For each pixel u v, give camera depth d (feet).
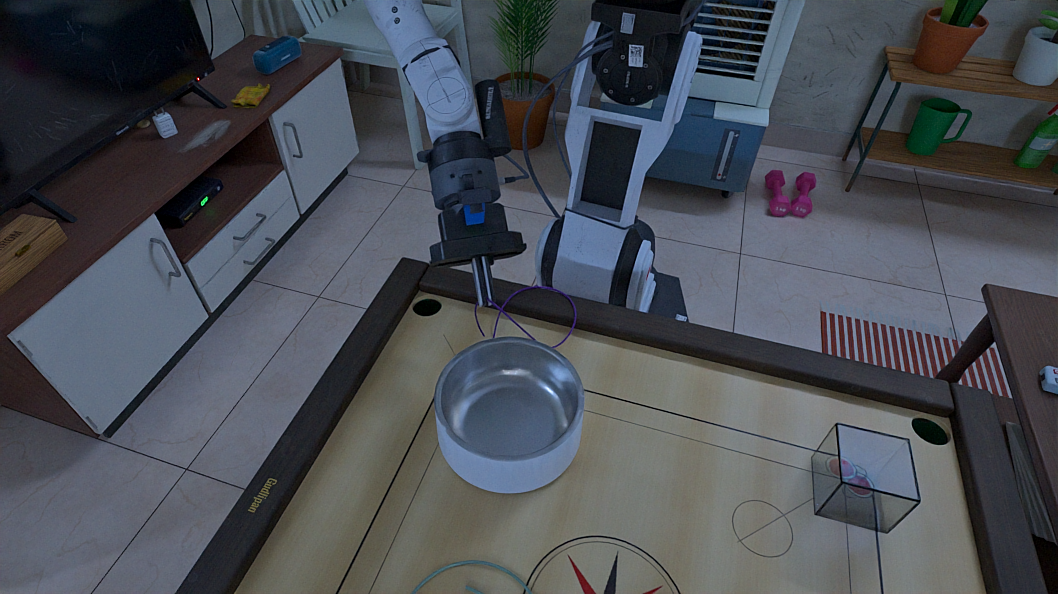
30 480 4.701
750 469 2.372
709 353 2.719
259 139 5.948
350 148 7.218
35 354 4.002
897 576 2.088
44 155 4.378
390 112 8.691
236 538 2.124
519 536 2.189
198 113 5.546
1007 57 6.560
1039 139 6.506
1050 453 3.311
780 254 6.525
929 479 2.341
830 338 5.671
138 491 4.635
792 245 6.628
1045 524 3.882
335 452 2.429
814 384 2.642
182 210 5.364
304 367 5.468
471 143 2.494
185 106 5.638
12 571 4.220
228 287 5.686
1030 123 6.921
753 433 2.486
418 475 2.358
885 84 7.120
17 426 5.042
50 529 4.429
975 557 2.133
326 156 6.766
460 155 2.474
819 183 7.442
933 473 2.359
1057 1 6.104
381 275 6.310
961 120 7.126
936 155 6.936
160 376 5.336
